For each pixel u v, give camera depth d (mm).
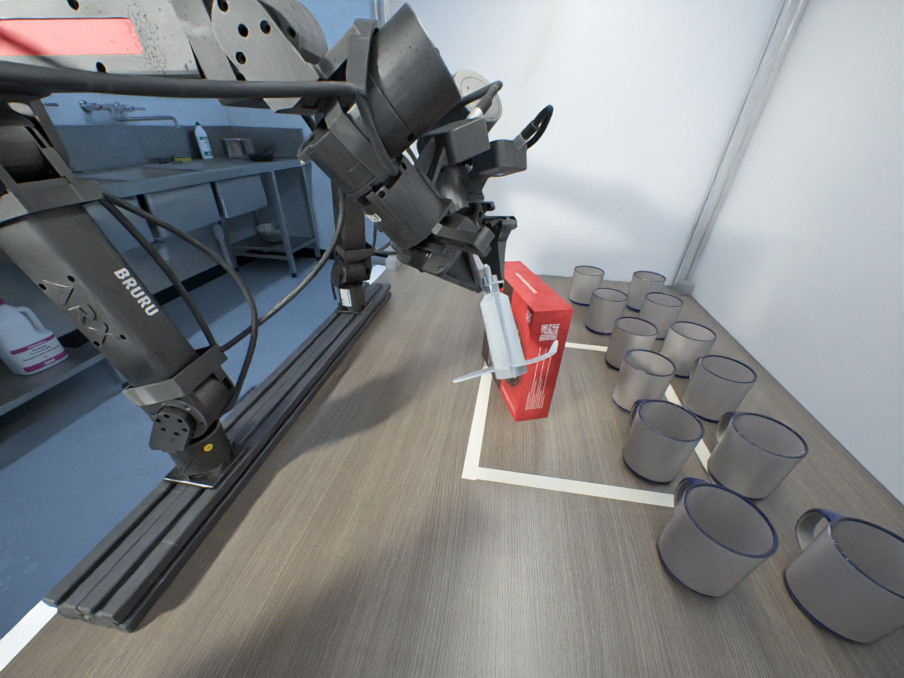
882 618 322
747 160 902
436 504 470
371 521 448
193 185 2087
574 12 856
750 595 388
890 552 357
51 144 296
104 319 321
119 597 335
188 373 371
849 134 630
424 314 939
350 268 767
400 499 475
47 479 1345
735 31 828
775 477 454
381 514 456
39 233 280
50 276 299
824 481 518
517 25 886
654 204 1046
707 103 905
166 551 372
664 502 482
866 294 569
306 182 3130
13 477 1348
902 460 494
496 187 1093
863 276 577
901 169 538
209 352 399
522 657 337
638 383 591
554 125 984
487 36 907
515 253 1193
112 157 2158
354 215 704
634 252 1127
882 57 587
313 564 403
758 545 366
